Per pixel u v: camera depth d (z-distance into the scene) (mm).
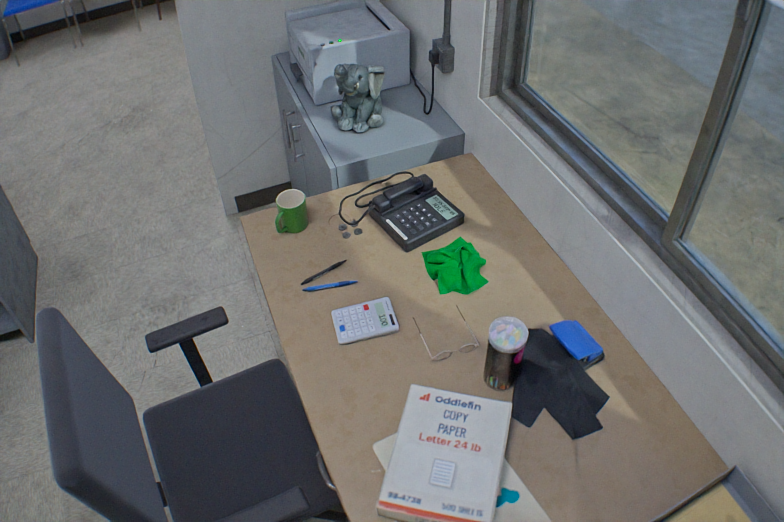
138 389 2032
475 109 1803
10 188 2883
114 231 2653
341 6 2183
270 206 2805
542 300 1463
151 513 1082
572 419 1211
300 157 2271
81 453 894
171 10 4623
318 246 1589
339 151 1838
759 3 872
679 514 1036
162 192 2870
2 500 1644
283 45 2339
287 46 2350
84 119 3387
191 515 1272
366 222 1662
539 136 1622
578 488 1099
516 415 1223
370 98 1877
